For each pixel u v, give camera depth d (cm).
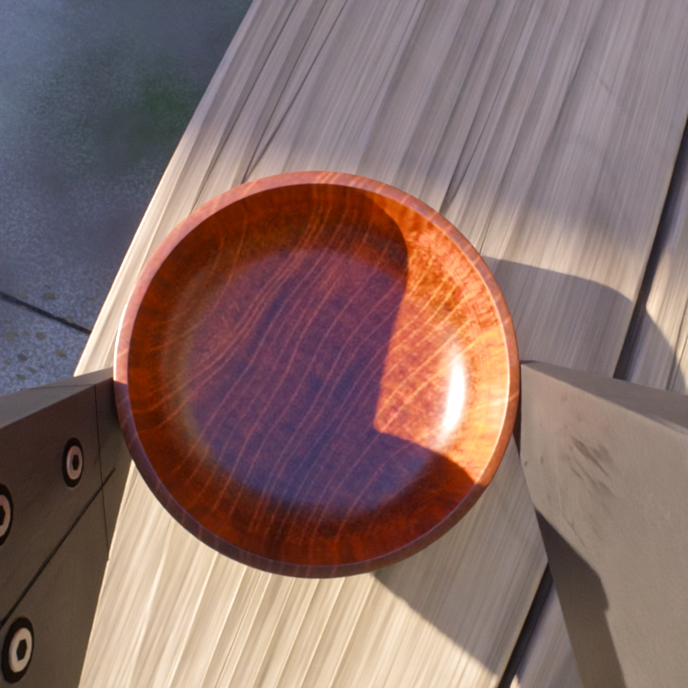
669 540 6.3
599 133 15.7
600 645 7.9
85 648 8.7
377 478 13.1
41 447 7.7
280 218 12.6
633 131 15.8
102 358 13.3
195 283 12.5
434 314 13.4
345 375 13.5
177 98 100.1
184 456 12.1
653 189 15.8
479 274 11.6
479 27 15.4
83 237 96.2
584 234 15.3
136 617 13.0
